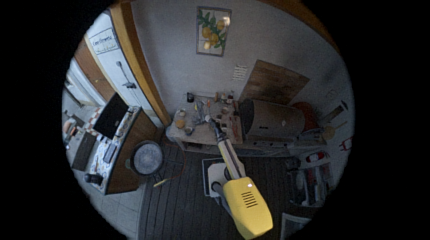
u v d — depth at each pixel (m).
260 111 0.902
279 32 0.582
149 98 1.216
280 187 1.381
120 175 0.852
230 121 1.161
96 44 0.639
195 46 0.816
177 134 0.995
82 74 1.021
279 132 0.951
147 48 0.824
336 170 0.697
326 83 0.816
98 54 0.766
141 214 0.953
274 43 0.677
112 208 0.844
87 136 1.250
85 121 1.710
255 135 1.039
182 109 1.101
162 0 0.454
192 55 0.896
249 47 0.764
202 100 1.333
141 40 0.742
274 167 1.631
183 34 0.721
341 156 0.684
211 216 1.111
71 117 1.210
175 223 0.977
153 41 0.766
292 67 0.822
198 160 1.648
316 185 0.913
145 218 0.928
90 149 1.301
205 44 0.787
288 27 0.518
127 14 0.413
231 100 1.263
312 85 0.924
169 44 0.801
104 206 0.799
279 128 0.921
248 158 1.733
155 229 0.847
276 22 0.521
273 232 0.841
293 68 0.828
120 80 1.204
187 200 1.230
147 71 0.945
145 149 0.954
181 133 1.007
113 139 0.918
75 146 0.952
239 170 0.631
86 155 1.164
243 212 0.162
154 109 1.442
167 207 1.118
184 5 0.509
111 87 1.435
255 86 1.107
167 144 1.744
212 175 0.725
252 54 0.815
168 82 1.224
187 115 1.156
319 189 0.833
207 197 1.287
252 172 1.581
